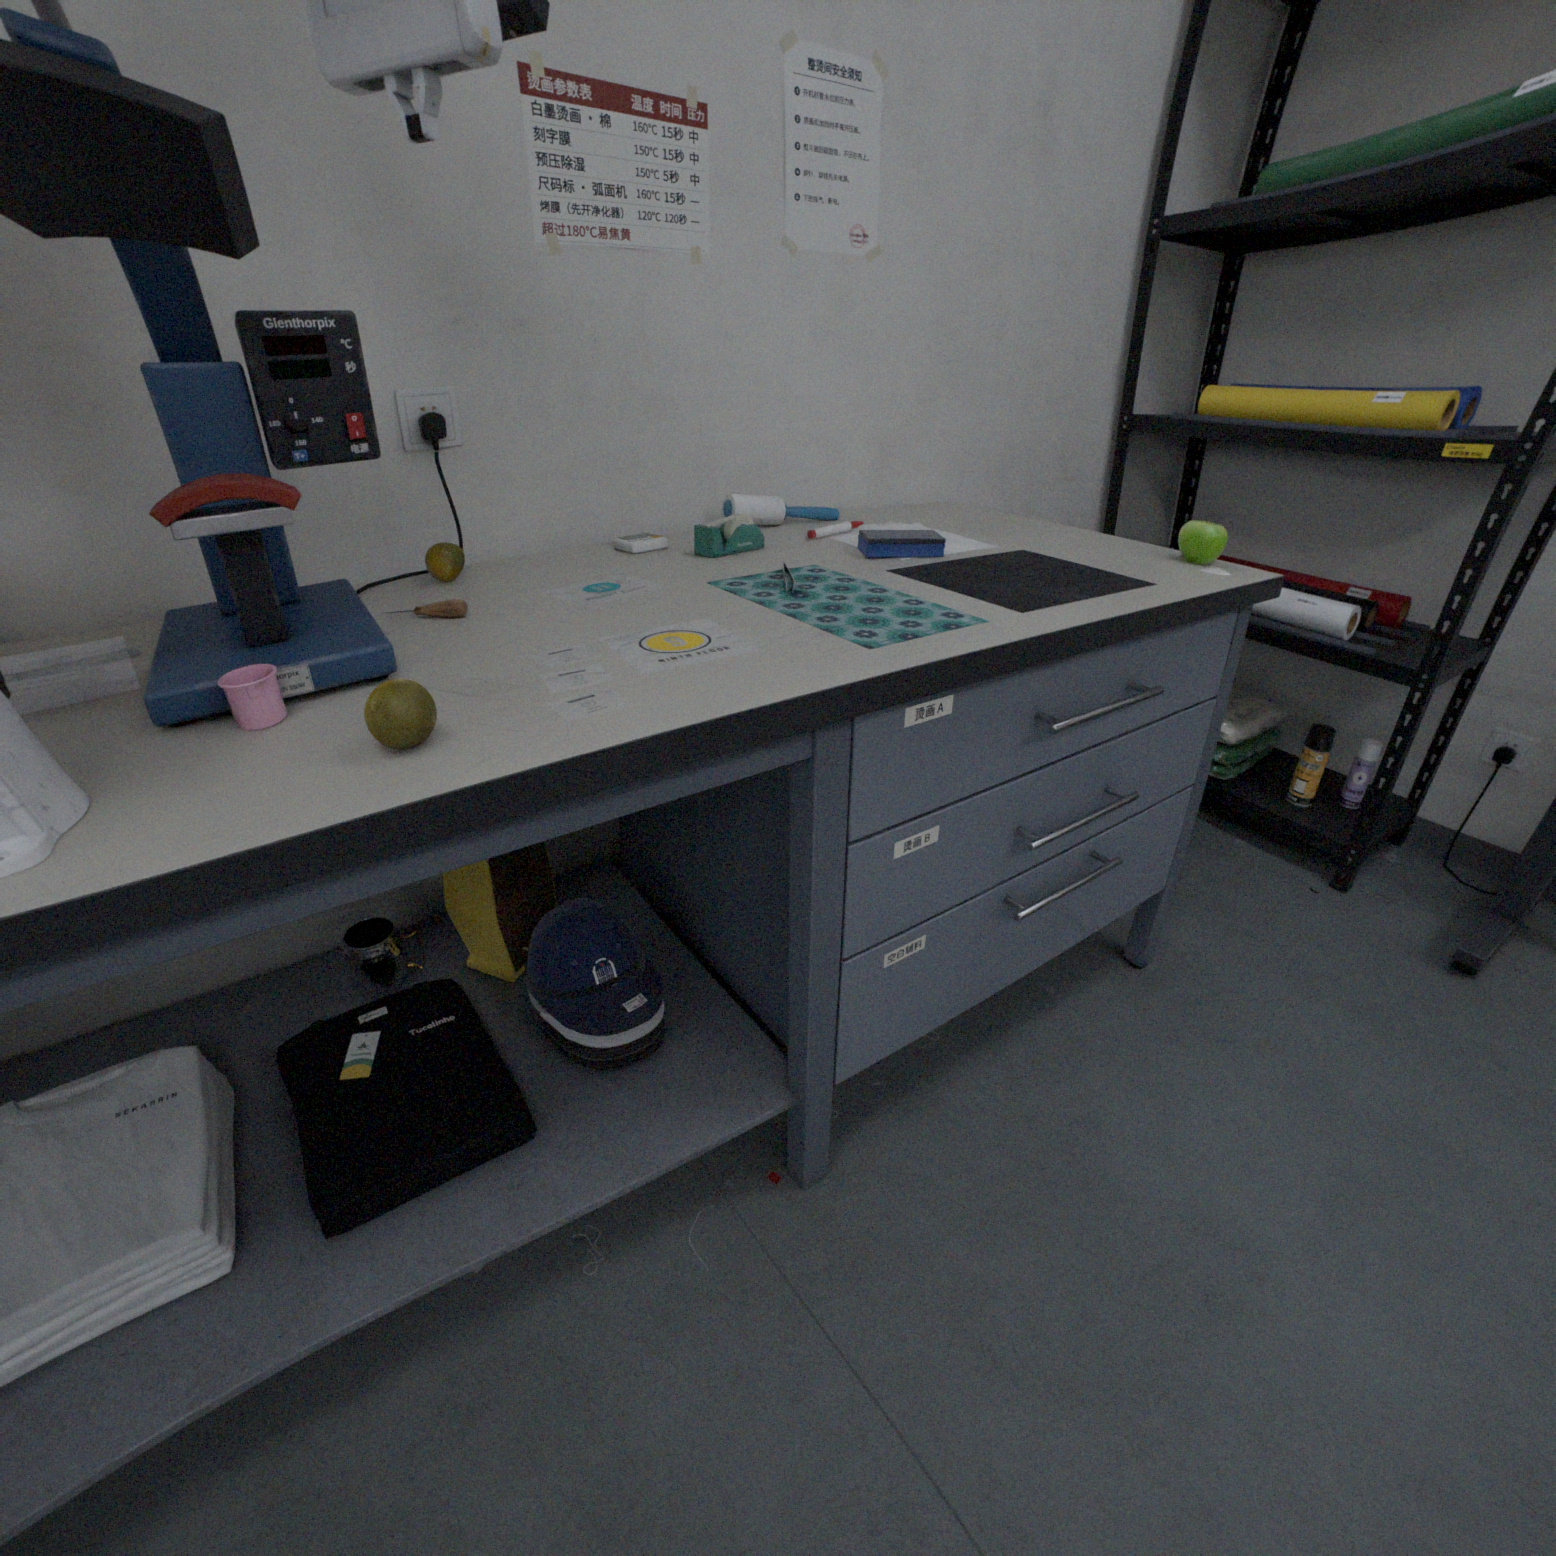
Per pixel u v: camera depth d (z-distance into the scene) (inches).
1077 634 34.82
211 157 22.23
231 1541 29.89
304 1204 34.53
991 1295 38.39
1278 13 65.54
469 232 39.70
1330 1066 50.75
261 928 21.05
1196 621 43.03
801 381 54.87
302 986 47.79
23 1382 28.33
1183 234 67.80
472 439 44.49
